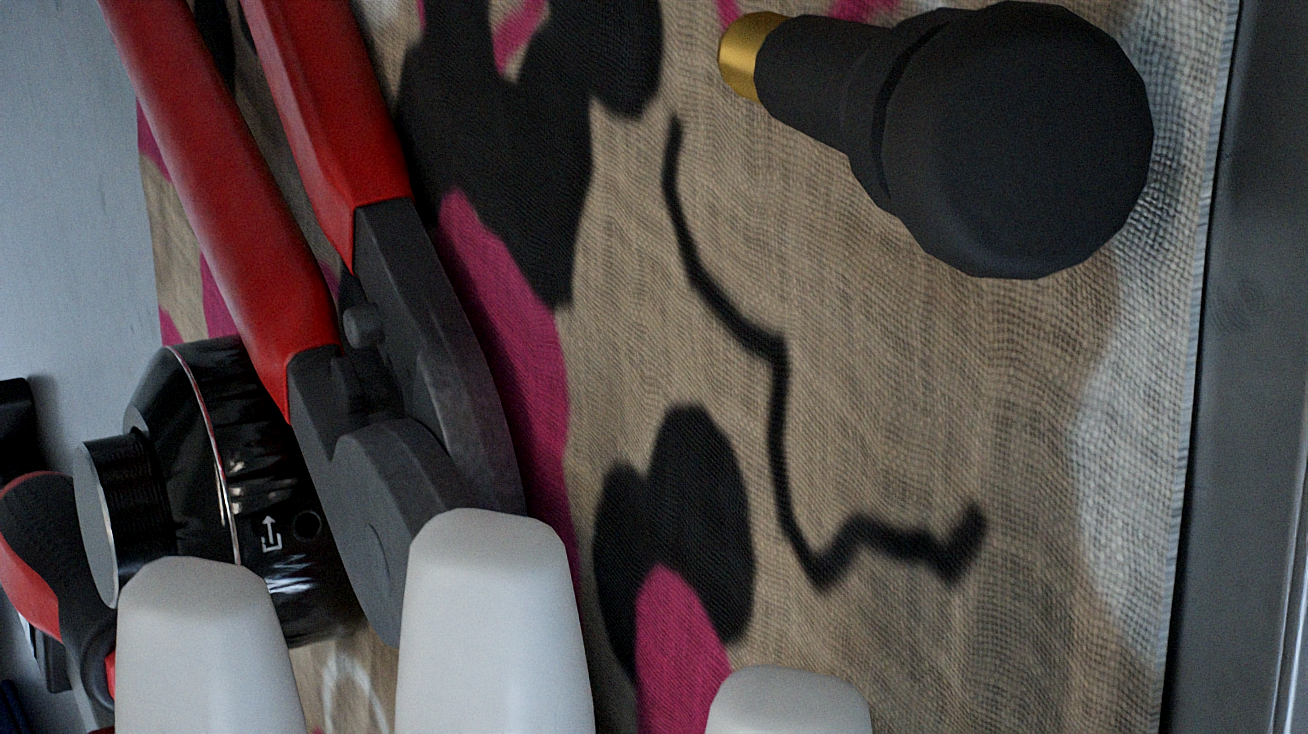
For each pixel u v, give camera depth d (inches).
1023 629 7.41
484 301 11.52
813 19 7.39
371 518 11.34
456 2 11.10
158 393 14.16
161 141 14.38
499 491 11.06
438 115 11.63
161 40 14.62
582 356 10.45
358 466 11.34
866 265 7.91
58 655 24.91
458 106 11.35
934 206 6.02
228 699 6.11
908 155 6.01
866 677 8.47
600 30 9.60
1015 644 7.47
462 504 10.61
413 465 10.86
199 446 13.78
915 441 7.82
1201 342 6.39
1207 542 6.54
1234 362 6.28
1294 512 6.17
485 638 5.82
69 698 27.85
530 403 11.18
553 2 10.01
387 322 11.79
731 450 9.18
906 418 7.85
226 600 6.07
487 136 11.05
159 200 17.79
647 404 9.87
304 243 12.98
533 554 5.79
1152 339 6.52
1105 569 6.92
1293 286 6.00
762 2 8.25
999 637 7.55
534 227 10.71
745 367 8.93
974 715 7.80
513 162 10.80
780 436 8.76
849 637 8.54
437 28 11.41
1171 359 6.46
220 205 13.49
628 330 9.91
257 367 12.93
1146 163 6.17
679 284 9.35
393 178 11.88
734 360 9.01
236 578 6.16
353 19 12.38
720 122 8.74
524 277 10.94
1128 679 6.91
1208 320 6.35
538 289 10.81
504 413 11.55
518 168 10.76
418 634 5.89
